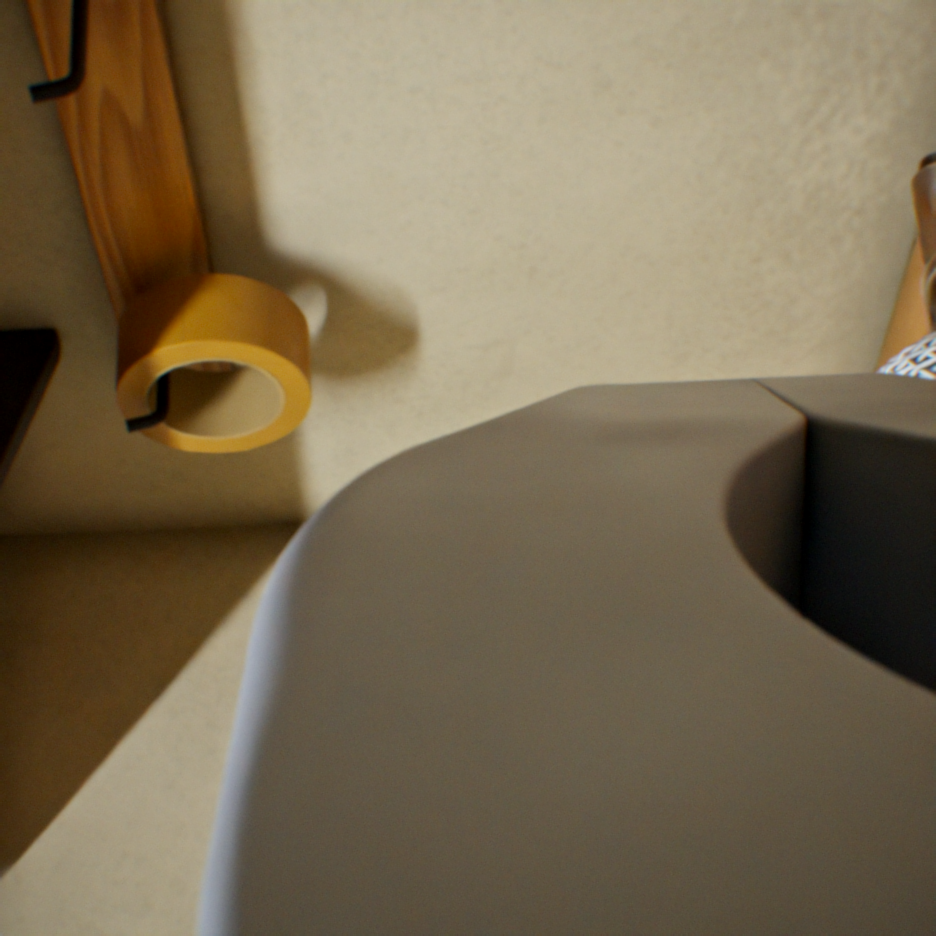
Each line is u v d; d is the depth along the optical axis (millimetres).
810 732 77
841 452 124
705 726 77
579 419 129
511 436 123
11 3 914
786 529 124
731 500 106
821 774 74
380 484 108
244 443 1098
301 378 1048
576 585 91
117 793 1218
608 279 1115
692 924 65
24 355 1116
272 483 1285
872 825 70
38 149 999
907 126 1018
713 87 985
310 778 75
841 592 127
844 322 1163
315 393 1198
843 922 65
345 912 66
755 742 76
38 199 1032
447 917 66
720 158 1031
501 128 1002
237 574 1307
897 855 68
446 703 80
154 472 1266
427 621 87
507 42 950
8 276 1086
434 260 1092
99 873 1189
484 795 73
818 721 78
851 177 1050
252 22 931
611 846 69
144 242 1039
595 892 67
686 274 1115
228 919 66
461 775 74
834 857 68
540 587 91
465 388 1202
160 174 993
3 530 1319
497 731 78
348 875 68
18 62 947
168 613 1290
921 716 78
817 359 1195
